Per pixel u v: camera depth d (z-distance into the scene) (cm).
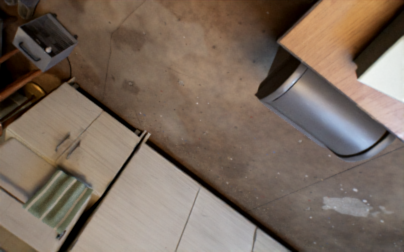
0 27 152.1
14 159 132.8
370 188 136.0
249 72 125.0
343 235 163.7
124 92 166.6
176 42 131.2
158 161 168.7
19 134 137.6
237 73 127.8
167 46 134.6
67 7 145.3
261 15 108.3
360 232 156.6
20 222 118.4
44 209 119.4
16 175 128.9
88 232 127.2
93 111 166.7
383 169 126.8
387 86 31.0
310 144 134.9
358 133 68.8
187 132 165.2
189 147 172.6
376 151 68.9
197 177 185.8
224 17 114.7
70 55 166.5
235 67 126.4
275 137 140.9
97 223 131.3
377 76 30.9
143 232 139.4
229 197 186.6
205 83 138.5
